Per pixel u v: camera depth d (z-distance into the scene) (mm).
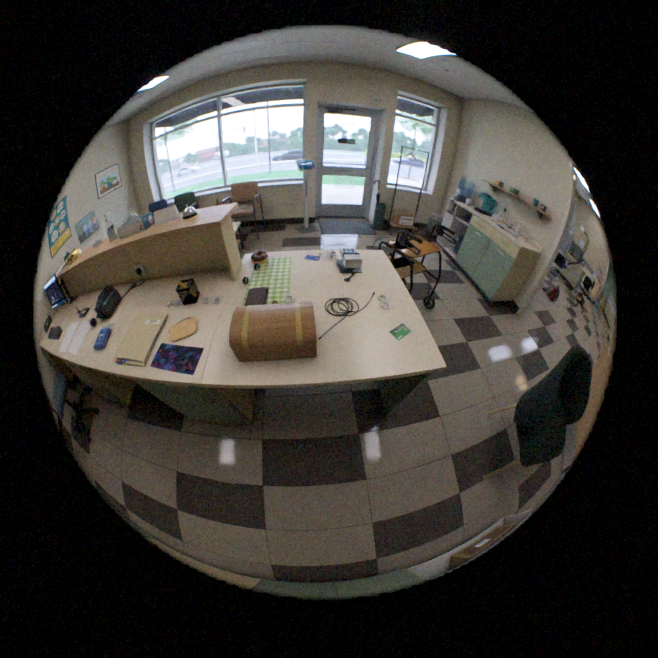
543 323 1861
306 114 2063
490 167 1846
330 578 382
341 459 1021
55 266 766
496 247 1779
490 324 1830
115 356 592
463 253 2394
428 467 945
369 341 755
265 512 751
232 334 602
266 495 833
